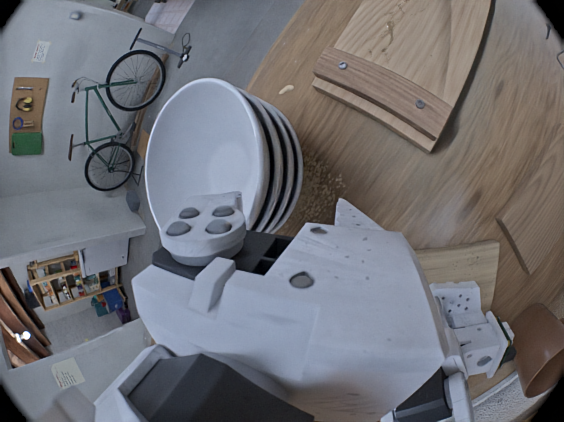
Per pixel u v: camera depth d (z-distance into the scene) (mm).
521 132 106
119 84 1378
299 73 223
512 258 126
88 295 2559
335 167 220
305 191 240
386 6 139
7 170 871
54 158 1407
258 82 251
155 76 1799
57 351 1835
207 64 1464
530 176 101
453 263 153
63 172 1599
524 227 107
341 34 173
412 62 145
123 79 1606
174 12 1688
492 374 69
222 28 1350
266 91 247
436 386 62
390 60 155
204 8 1435
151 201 191
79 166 1766
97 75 1325
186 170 210
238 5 1243
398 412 63
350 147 209
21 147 928
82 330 2619
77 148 1623
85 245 1558
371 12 150
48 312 2051
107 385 759
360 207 212
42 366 475
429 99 133
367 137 198
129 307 3324
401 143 182
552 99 65
